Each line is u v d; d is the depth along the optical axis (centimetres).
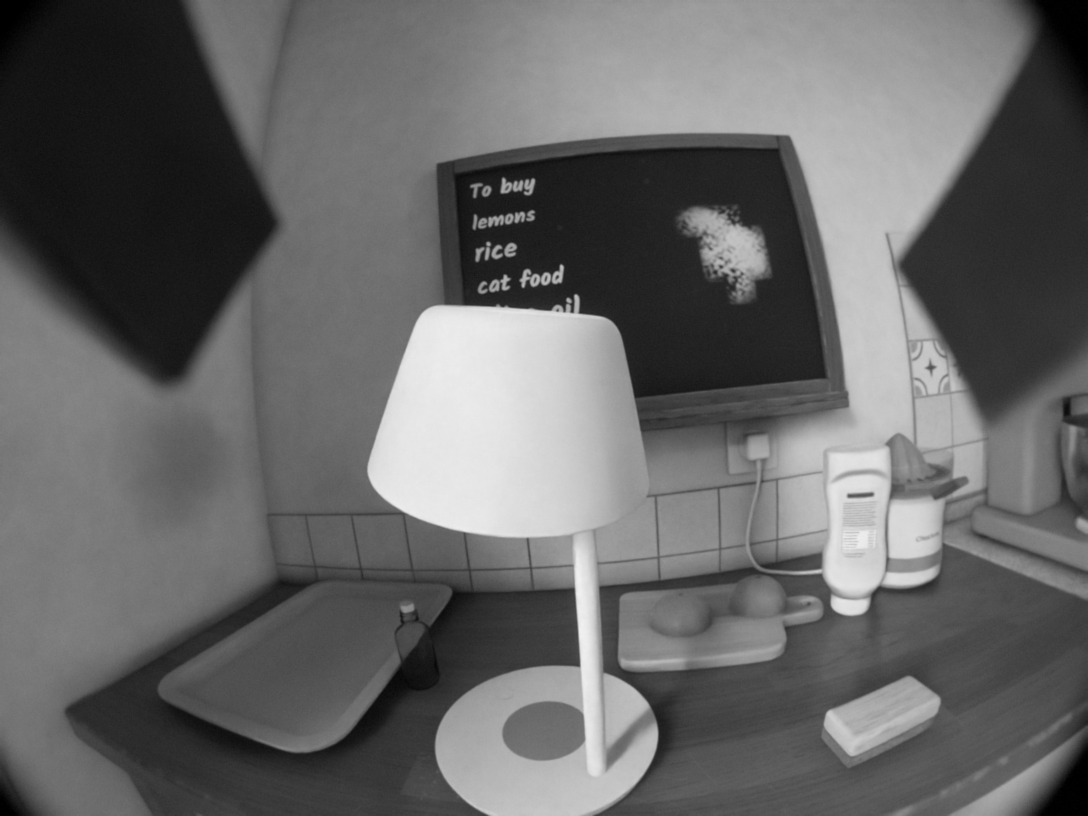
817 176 55.1
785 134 55.5
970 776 12.1
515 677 36.4
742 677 32.5
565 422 20.4
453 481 19.9
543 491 19.8
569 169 59.1
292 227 66.4
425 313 23.7
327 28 66.0
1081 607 18.3
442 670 40.7
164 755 21.6
